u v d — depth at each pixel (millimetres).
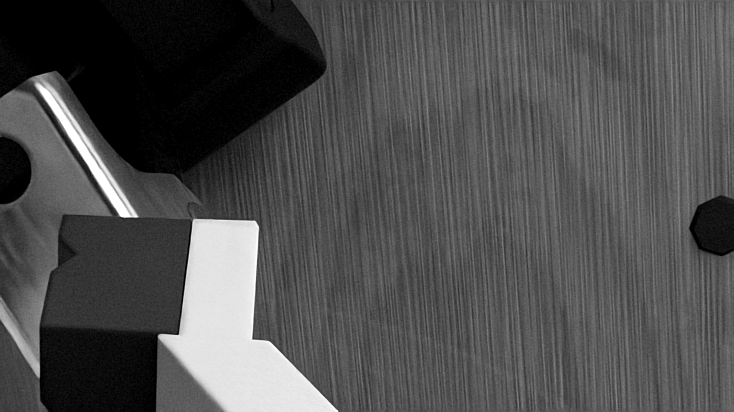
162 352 129
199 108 218
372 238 241
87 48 220
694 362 247
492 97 234
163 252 138
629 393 248
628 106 235
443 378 247
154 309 132
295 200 239
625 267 242
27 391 248
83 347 130
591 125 235
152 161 192
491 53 232
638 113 235
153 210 174
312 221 240
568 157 237
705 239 240
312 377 247
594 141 236
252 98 221
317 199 239
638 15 231
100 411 134
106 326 130
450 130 236
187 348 128
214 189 238
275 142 236
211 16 209
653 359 246
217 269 137
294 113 235
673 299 244
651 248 241
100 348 130
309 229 240
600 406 249
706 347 246
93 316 131
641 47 232
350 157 237
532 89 234
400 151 237
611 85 234
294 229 240
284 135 236
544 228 240
